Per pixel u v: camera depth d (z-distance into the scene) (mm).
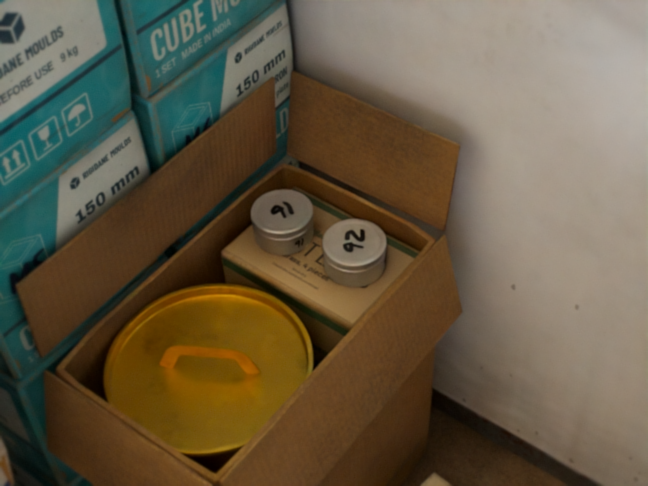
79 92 882
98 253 975
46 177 902
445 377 1372
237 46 1039
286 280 1080
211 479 899
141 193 986
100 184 960
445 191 1054
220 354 1000
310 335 1096
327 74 1136
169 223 1054
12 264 909
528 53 941
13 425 1084
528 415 1305
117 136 952
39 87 840
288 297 1075
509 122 1010
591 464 1286
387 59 1062
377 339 1019
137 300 1055
